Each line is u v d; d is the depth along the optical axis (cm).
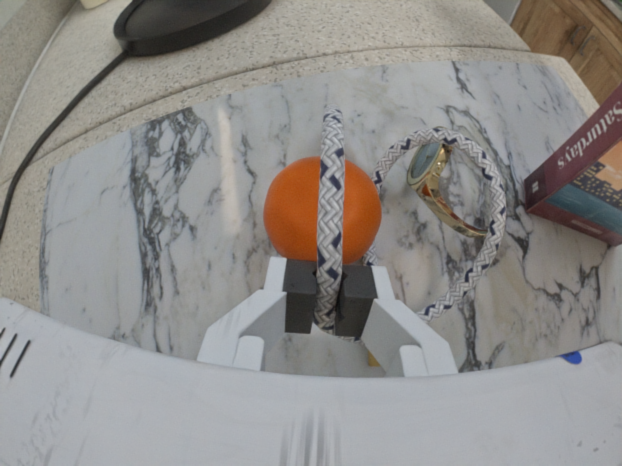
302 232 11.6
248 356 5.9
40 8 21.9
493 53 20.6
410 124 17.6
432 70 19.3
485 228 15.2
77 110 19.9
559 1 74.7
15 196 17.4
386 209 15.7
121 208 16.3
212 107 18.4
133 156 17.5
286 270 8.7
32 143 19.3
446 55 20.2
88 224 16.0
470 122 17.7
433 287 14.3
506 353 12.9
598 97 80.9
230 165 16.9
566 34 83.0
